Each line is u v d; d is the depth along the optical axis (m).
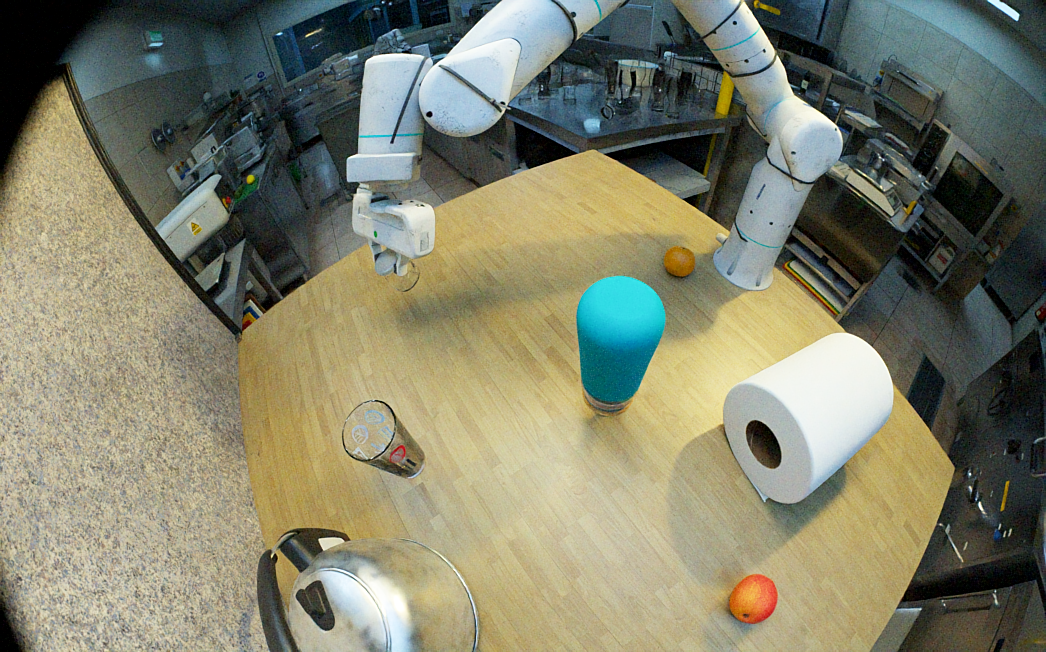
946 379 1.676
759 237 0.624
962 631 0.478
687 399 0.600
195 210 0.793
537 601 0.447
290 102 3.105
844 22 1.464
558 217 0.846
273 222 1.476
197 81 1.049
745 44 0.329
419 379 0.619
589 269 0.750
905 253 2.389
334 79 3.382
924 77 1.215
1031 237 1.344
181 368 0.398
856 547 0.458
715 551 0.477
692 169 1.815
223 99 1.713
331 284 0.756
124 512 0.161
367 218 0.461
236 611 0.284
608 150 1.221
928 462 0.521
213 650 0.196
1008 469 0.675
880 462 0.531
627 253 0.778
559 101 1.369
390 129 0.338
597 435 0.570
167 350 0.362
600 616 0.437
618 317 0.337
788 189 0.507
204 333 0.517
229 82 1.830
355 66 3.429
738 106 1.360
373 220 0.456
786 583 0.444
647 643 0.415
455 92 0.263
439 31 3.720
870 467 0.528
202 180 1.015
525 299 0.708
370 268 0.774
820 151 0.413
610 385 0.419
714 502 0.514
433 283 0.737
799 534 0.481
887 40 1.250
